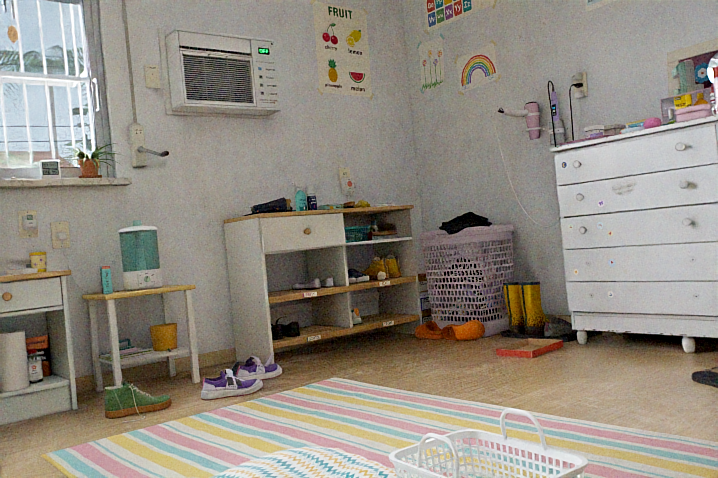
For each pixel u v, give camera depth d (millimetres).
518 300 3428
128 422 2390
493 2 3780
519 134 3707
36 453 2103
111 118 3190
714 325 2574
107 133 3210
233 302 3471
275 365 2994
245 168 3609
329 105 3972
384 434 1936
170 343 3031
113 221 3169
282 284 3710
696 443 1623
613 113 3257
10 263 2895
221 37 3409
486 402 2200
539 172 3622
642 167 2733
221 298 3483
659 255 2705
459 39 4002
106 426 2363
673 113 2880
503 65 3759
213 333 3445
